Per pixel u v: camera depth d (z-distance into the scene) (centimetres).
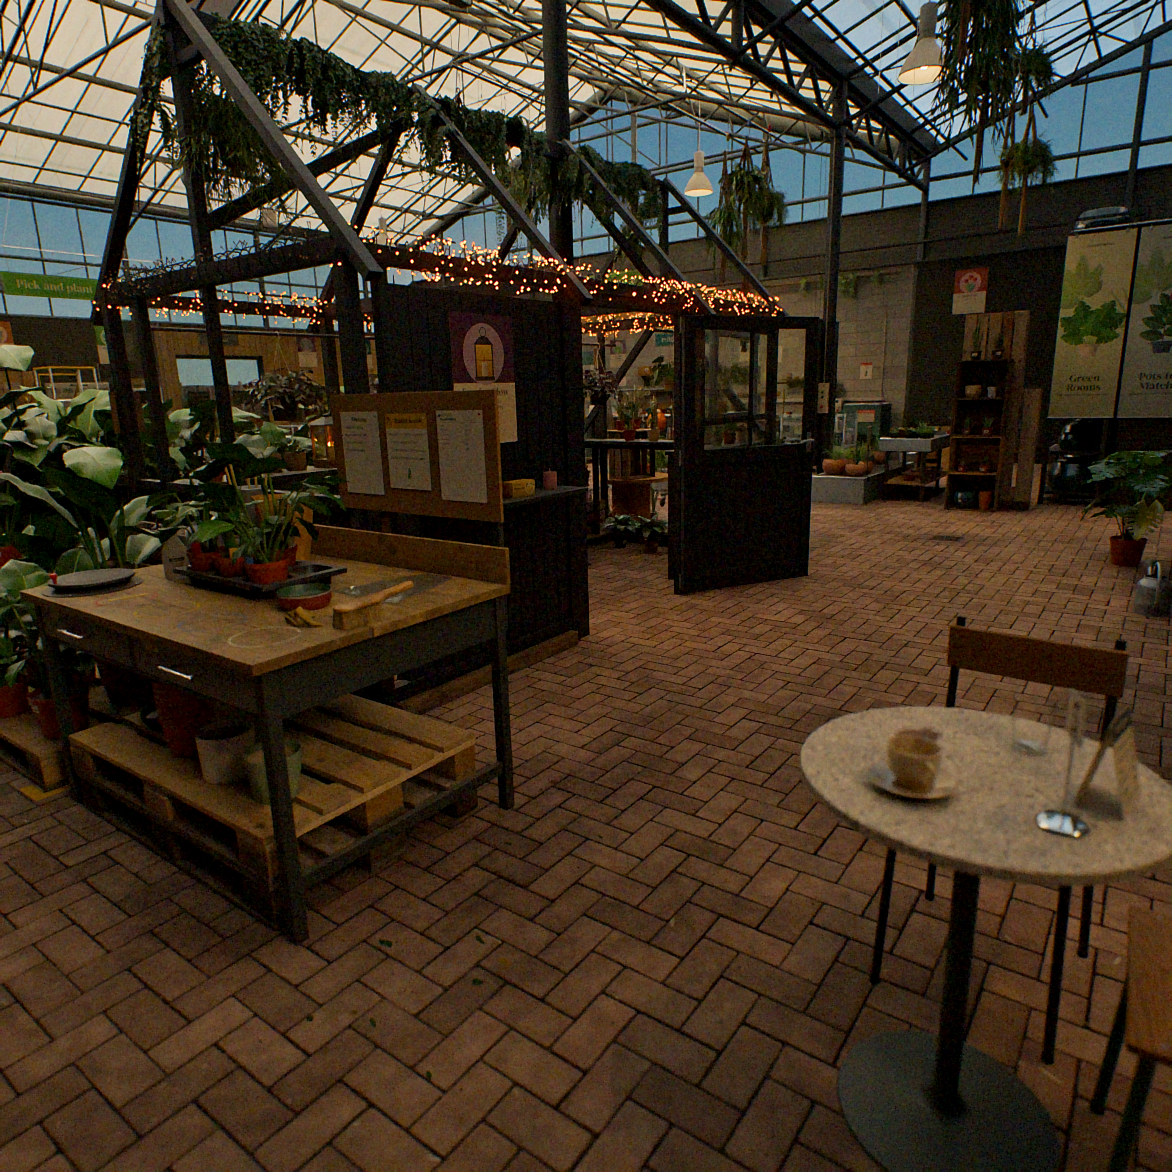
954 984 147.0
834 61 939.4
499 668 261.7
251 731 241.6
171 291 379.2
